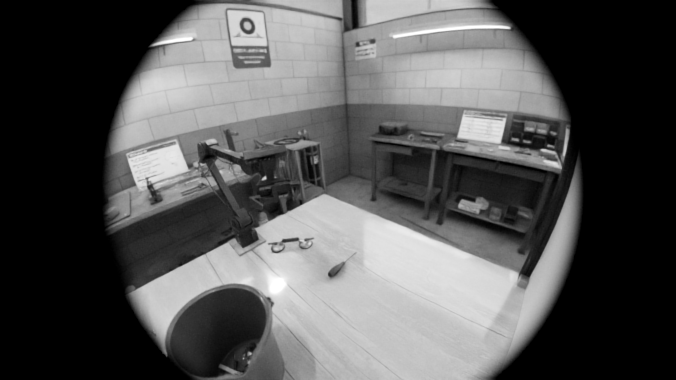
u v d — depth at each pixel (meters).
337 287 0.850
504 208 2.147
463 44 1.961
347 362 0.591
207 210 2.174
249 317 0.608
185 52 1.620
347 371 0.568
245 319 0.612
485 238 2.071
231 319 0.597
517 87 1.790
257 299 0.542
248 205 2.529
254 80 2.173
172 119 1.716
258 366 0.422
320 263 0.975
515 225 1.873
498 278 0.811
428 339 0.633
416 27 1.923
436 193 2.553
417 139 2.268
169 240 1.943
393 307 0.752
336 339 0.659
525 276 0.756
